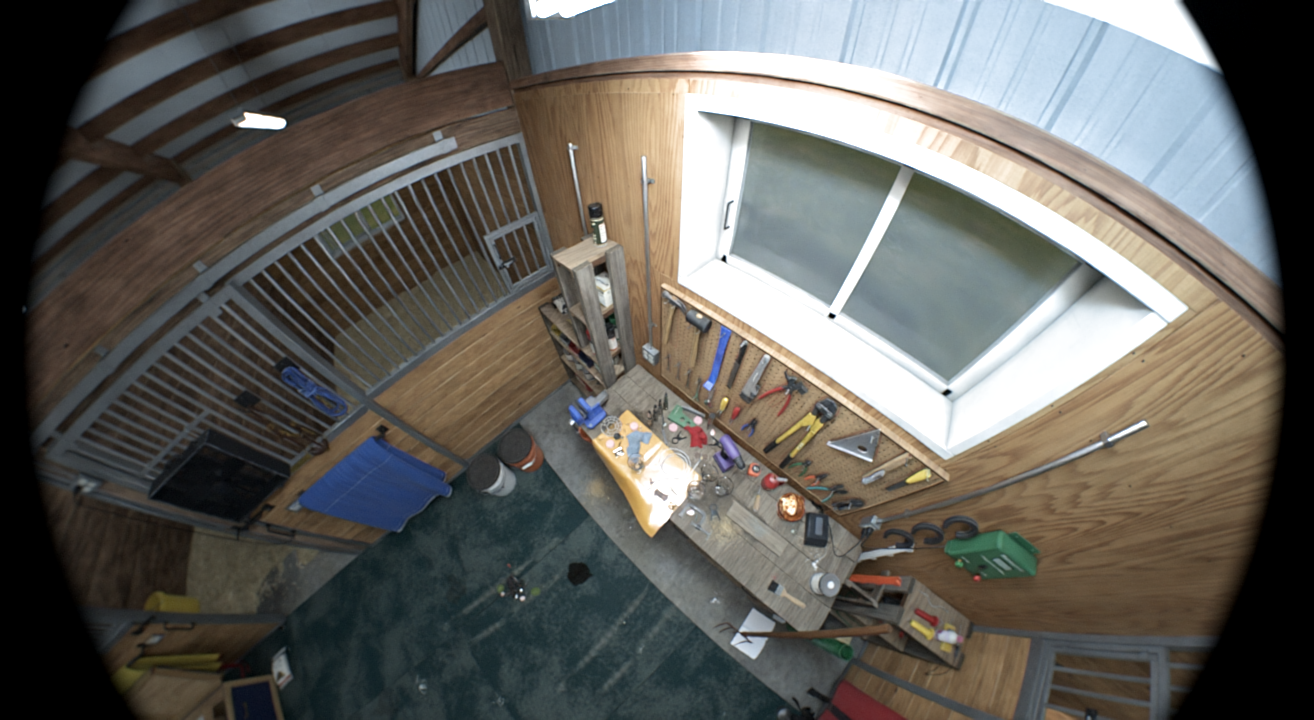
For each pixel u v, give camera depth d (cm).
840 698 94.8
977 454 54.8
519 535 199.8
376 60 189.8
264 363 162.1
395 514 167.8
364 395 129.9
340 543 152.0
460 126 103.9
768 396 111.5
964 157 31.0
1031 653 45.8
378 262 334.1
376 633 134.4
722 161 83.9
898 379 78.5
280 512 101.5
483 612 159.9
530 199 169.8
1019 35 18.5
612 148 93.1
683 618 163.9
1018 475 45.0
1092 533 30.6
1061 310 36.9
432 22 140.6
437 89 87.4
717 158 81.2
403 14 136.9
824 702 115.1
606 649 150.3
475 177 230.2
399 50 194.2
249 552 137.4
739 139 79.4
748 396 117.4
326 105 200.6
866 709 77.8
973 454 55.8
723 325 106.5
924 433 66.3
